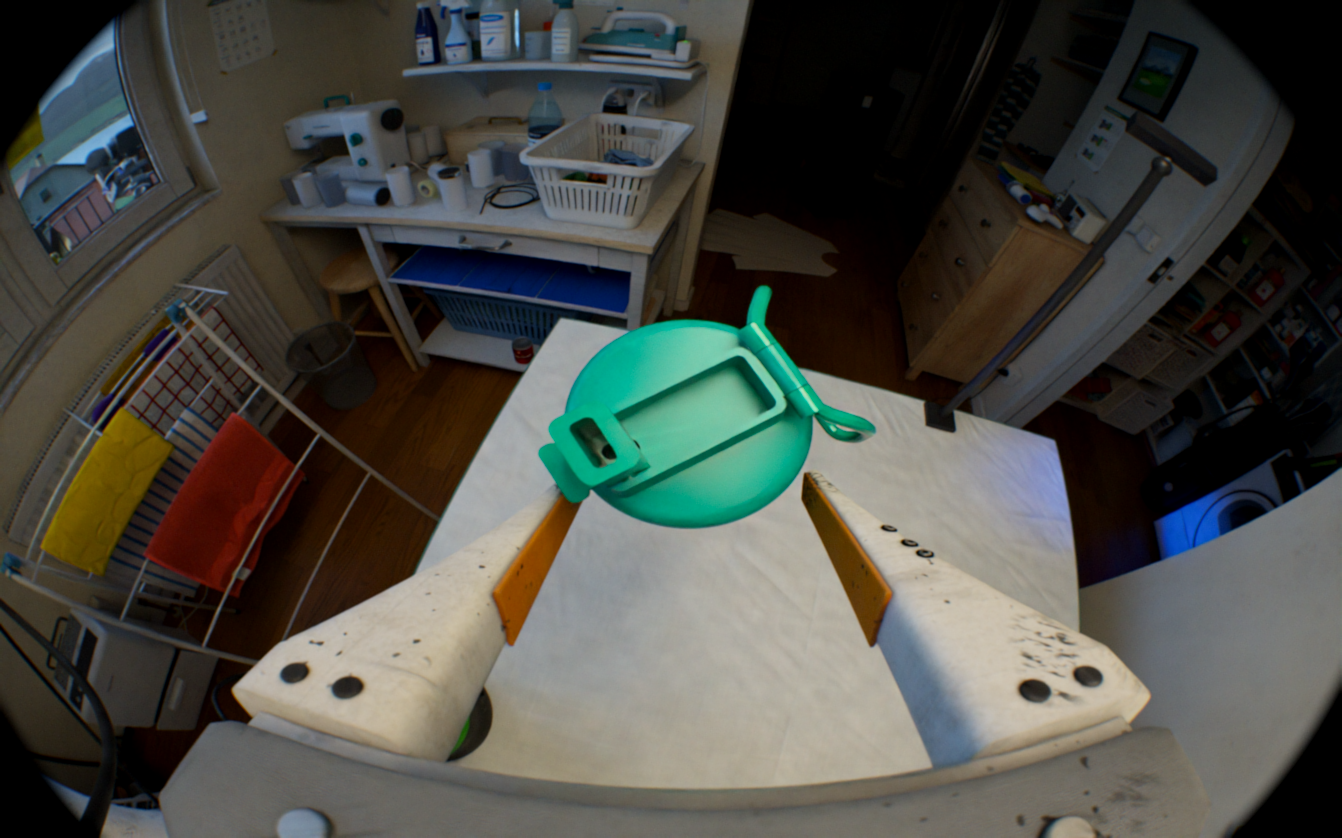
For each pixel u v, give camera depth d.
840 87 1.896
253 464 0.731
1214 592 0.493
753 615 0.573
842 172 2.292
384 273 1.226
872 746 0.473
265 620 1.069
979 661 0.050
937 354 1.683
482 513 0.619
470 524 0.607
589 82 1.110
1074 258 1.113
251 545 0.717
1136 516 1.576
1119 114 0.864
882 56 3.569
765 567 0.613
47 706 0.377
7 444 0.423
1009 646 0.052
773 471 0.127
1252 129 0.327
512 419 0.710
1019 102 1.668
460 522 0.607
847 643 0.557
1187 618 0.532
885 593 0.072
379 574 1.218
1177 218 0.736
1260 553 0.414
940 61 2.674
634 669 0.521
